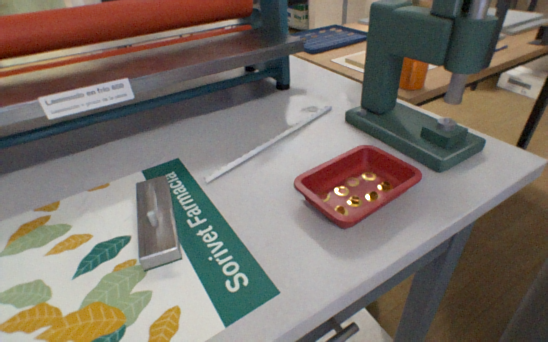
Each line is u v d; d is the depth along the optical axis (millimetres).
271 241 357
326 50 1256
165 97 589
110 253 355
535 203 1634
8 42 476
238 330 277
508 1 901
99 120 545
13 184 473
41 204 431
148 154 520
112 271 335
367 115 540
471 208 381
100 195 440
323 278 314
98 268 339
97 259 349
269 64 714
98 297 311
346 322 965
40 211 419
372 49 494
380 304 1239
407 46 439
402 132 489
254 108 639
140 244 337
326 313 300
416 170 397
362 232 360
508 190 416
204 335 275
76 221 400
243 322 283
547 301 707
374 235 355
